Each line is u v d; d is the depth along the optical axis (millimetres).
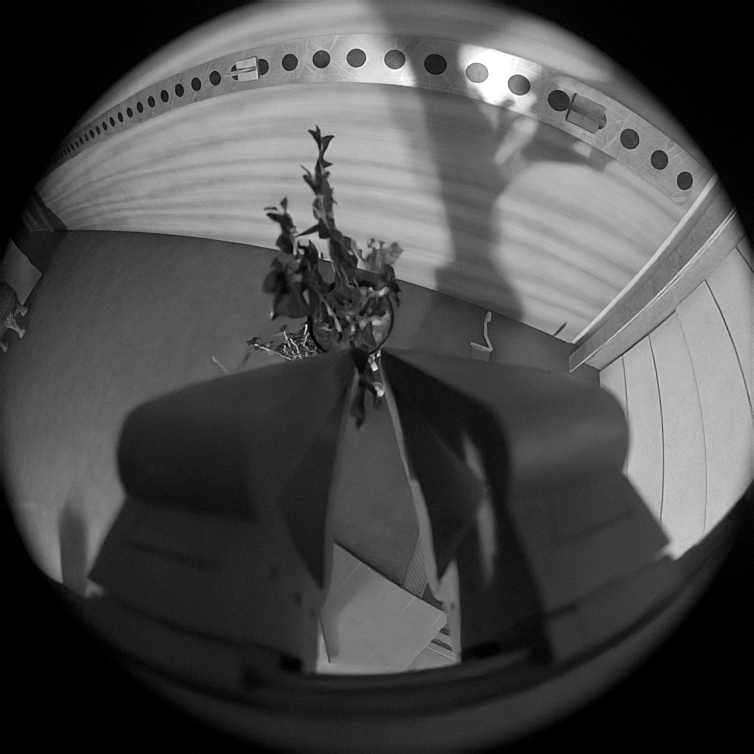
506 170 282
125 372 428
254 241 570
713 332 185
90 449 351
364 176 364
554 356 488
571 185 256
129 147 340
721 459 141
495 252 406
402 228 433
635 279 318
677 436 229
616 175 208
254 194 445
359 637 252
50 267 611
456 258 449
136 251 596
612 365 431
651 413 295
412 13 128
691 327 229
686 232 202
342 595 279
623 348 404
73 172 395
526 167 265
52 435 345
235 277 538
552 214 306
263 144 340
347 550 336
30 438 326
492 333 501
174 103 252
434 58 175
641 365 344
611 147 180
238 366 447
